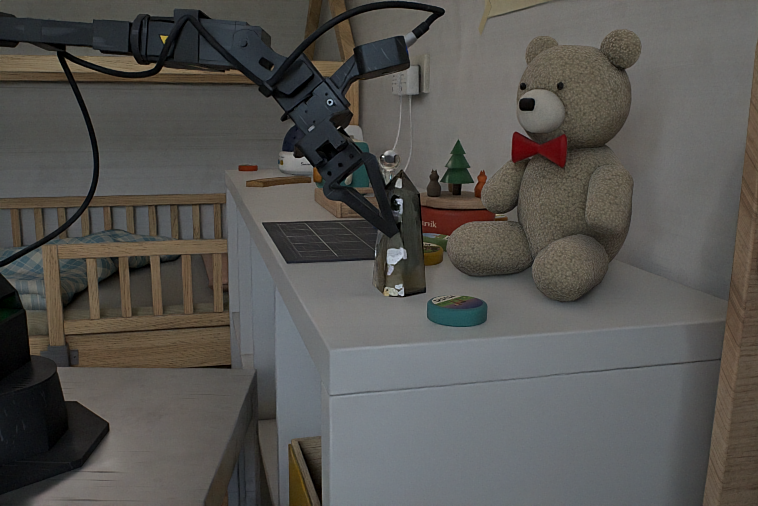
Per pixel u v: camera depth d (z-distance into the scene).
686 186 0.742
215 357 2.126
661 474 0.621
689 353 0.602
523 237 0.731
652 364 0.595
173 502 0.658
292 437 0.929
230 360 2.140
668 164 0.769
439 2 1.436
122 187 2.802
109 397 0.890
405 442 0.550
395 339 0.544
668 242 0.774
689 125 0.733
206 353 2.117
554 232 0.696
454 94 1.378
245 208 1.250
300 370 0.913
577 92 0.652
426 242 0.863
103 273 2.282
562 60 0.662
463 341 0.545
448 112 1.413
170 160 2.828
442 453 0.560
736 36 0.663
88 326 1.996
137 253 1.991
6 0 2.567
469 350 0.548
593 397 0.586
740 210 0.420
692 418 0.617
